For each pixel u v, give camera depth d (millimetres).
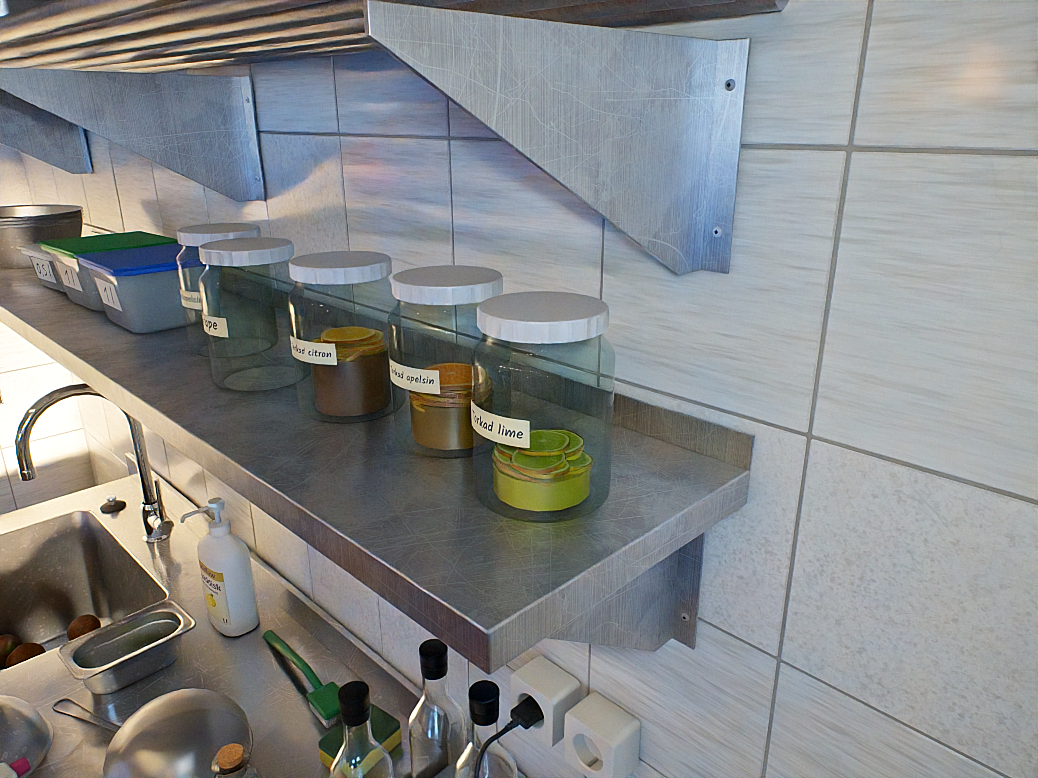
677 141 517
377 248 884
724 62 523
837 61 476
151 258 971
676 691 714
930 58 440
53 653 1236
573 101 437
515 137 412
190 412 711
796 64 494
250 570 1260
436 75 367
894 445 510
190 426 679
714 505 562
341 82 853
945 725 534
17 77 835
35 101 851
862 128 475
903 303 483
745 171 537
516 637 427
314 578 1248
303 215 985
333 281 637
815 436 551
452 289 564
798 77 495
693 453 621
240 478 608
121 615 1691
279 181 1007
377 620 1122
